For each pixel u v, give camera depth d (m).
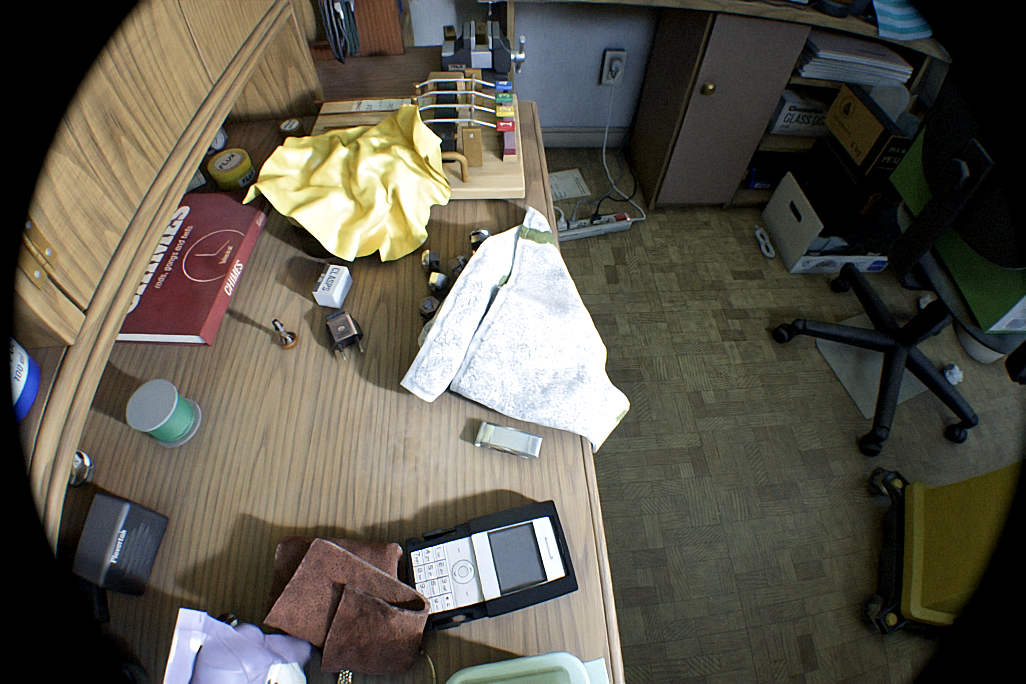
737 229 1.540
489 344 0.403
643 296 1.365
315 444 0.394
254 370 0.430
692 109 1.226
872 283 1.438
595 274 1.405
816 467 1.093
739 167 1.407
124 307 0.270
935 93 1.311
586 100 1.591
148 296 0.394
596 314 1.323
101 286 0.252
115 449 0.379
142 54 0.269
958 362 1.280
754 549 0.987
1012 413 1.184
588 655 0.316
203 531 0.348
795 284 1.417
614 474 1.073
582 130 1.688
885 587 0.880
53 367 0.219
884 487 0.989
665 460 1.096
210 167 0.551
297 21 0.546
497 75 0.756
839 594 0.931
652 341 1.279
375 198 0.462
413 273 0.501
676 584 0.946
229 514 0.357
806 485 1.068
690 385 1.208
